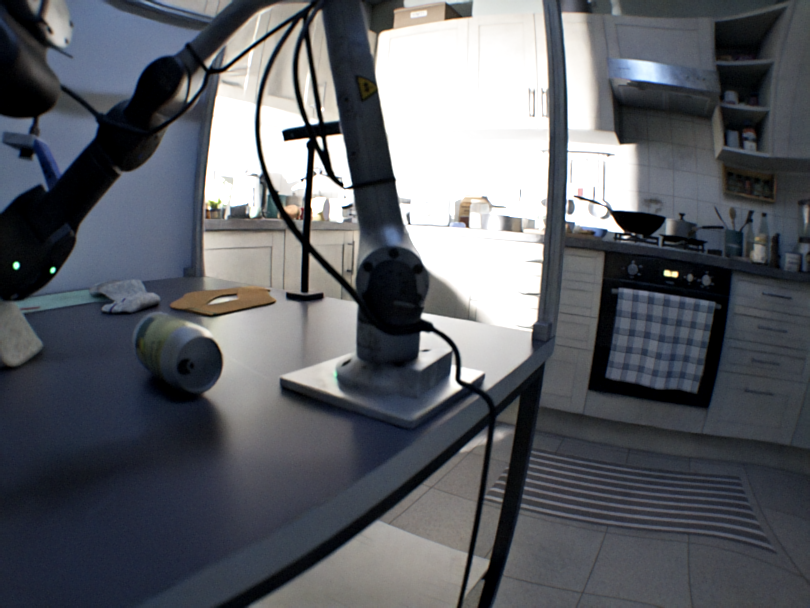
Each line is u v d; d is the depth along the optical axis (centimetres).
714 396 151.5
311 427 35.5
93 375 39.0
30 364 37.7
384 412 37.5
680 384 154.7
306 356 54.9
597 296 177.5
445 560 84.1
